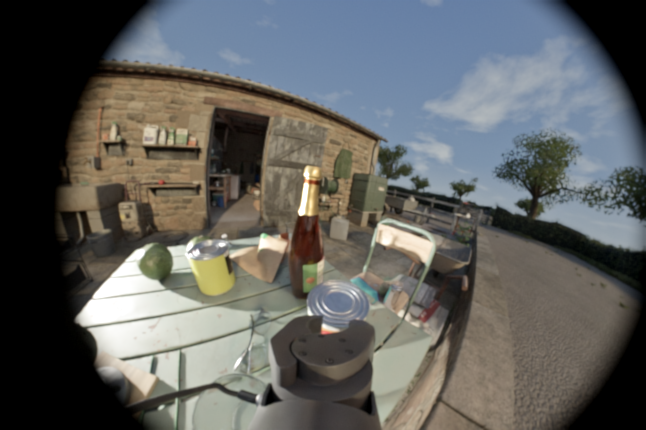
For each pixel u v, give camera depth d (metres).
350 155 3.179
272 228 2.329
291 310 0.251
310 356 0.053
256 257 0.397
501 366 0.208
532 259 2.506
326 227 2.939
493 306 0.516
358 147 3.370
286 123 1.971
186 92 0.834
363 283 0.752
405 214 6.682
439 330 0.785
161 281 0.155
